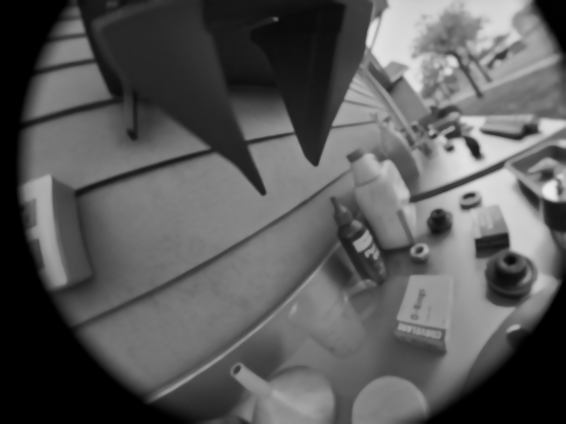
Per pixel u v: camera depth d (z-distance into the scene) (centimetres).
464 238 13.4
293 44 5.5
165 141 16.1
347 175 40.2
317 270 19.8
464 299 6.9
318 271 19.7
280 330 12.3
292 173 28.1
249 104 29.7
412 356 5.3
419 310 8.3
